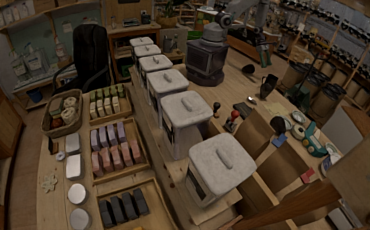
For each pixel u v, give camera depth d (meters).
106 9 1.702
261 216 0.275
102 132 0.577
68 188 0.434
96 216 0.391
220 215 0.456
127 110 0.725
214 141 0.314
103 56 1.200
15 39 1.148
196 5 5.198
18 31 1.119
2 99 0.933
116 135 0.642
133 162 0.562
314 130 0.674
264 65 0.813
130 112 0.737
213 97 0.769
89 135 0.587
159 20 2.089
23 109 1.441
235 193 0.405
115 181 0.500
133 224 0.395
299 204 0.182
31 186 0.911
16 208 0.700
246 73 1.023
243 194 0.444
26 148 1.169
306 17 2.989
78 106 0.725
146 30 1.843
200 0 5.103
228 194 0.402
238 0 0.604
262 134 0.421
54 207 0.365
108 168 0.492
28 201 0.802
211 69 0.767
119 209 0.382
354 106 2.850
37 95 1.537
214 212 0.361
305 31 3.161
